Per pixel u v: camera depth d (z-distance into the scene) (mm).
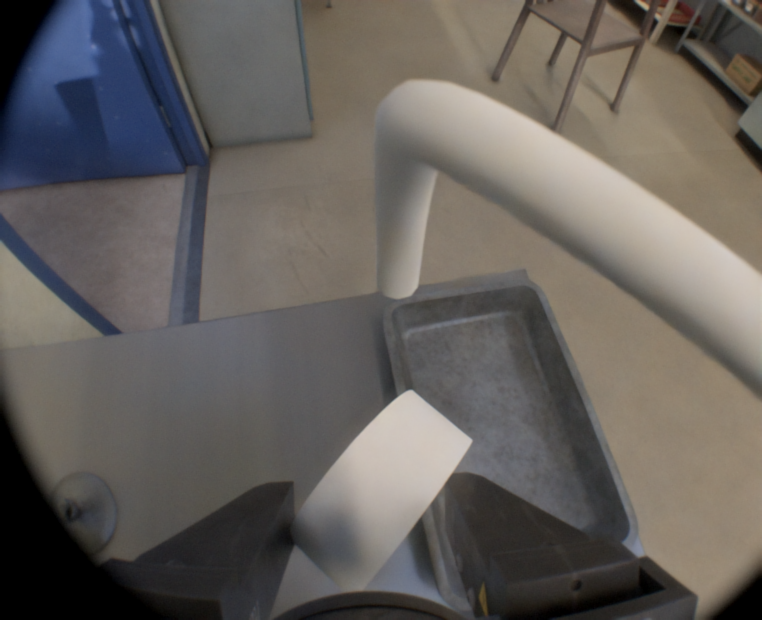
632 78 2400
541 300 377
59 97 1136
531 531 113
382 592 66
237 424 315
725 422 1199
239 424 315
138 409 308
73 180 1428
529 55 2378
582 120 2045
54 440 280
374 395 343
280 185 1544
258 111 1547
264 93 1491
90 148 1330
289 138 1694
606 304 1409
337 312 383
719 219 1752
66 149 1306
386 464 139
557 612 80
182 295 1232
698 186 1867
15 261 467
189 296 1233
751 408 1235
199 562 94
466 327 388
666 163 1934
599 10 1484
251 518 121
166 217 1397
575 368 341
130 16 1038
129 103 1225
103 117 1243
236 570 84
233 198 1481
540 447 332
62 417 292
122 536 253
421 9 2575
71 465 273
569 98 1789
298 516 136
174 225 1382
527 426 341
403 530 128
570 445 333
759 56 2401
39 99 1116
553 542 97
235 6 1203
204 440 304
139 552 249
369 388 346
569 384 339
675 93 2379
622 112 2147
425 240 1475
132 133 1321
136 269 1264
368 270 1372
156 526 263
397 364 325
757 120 1973
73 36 992
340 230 1455
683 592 76
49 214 1338
